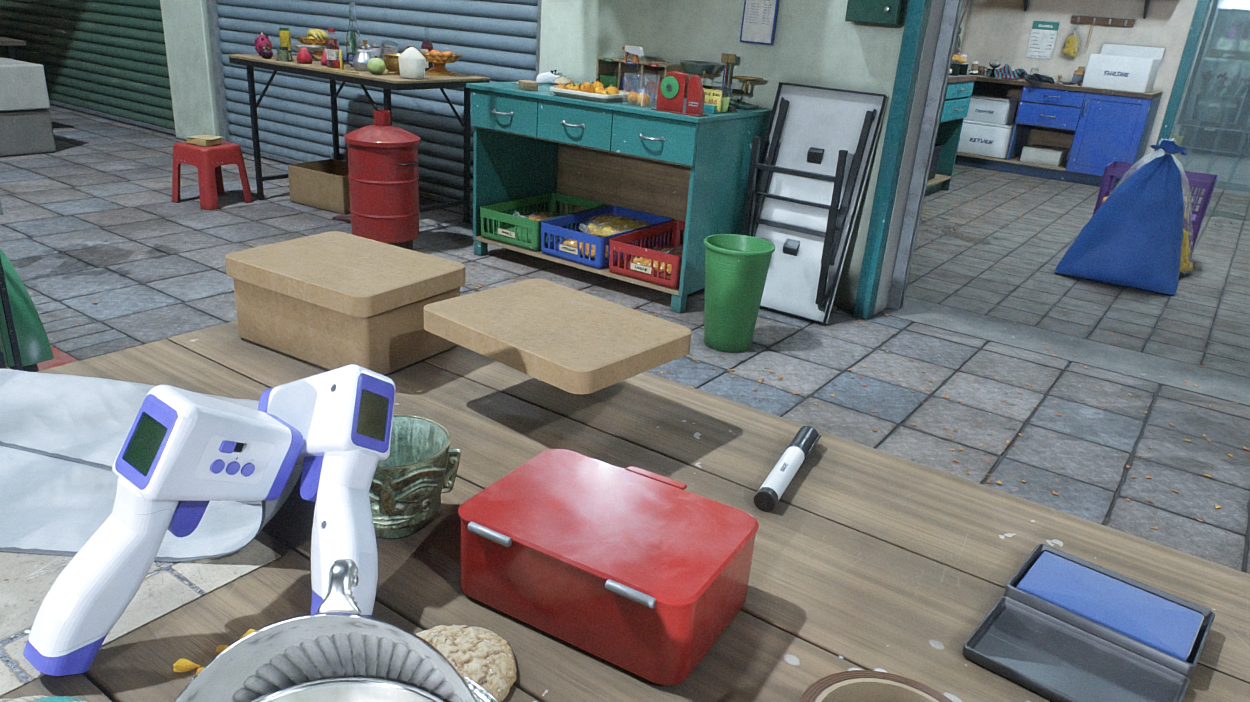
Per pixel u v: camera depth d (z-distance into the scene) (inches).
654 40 154.79
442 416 31.16
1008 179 286.18
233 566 22.43
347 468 20.74
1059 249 198.48
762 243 125.08
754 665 20.41
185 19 234.16
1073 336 142.01
